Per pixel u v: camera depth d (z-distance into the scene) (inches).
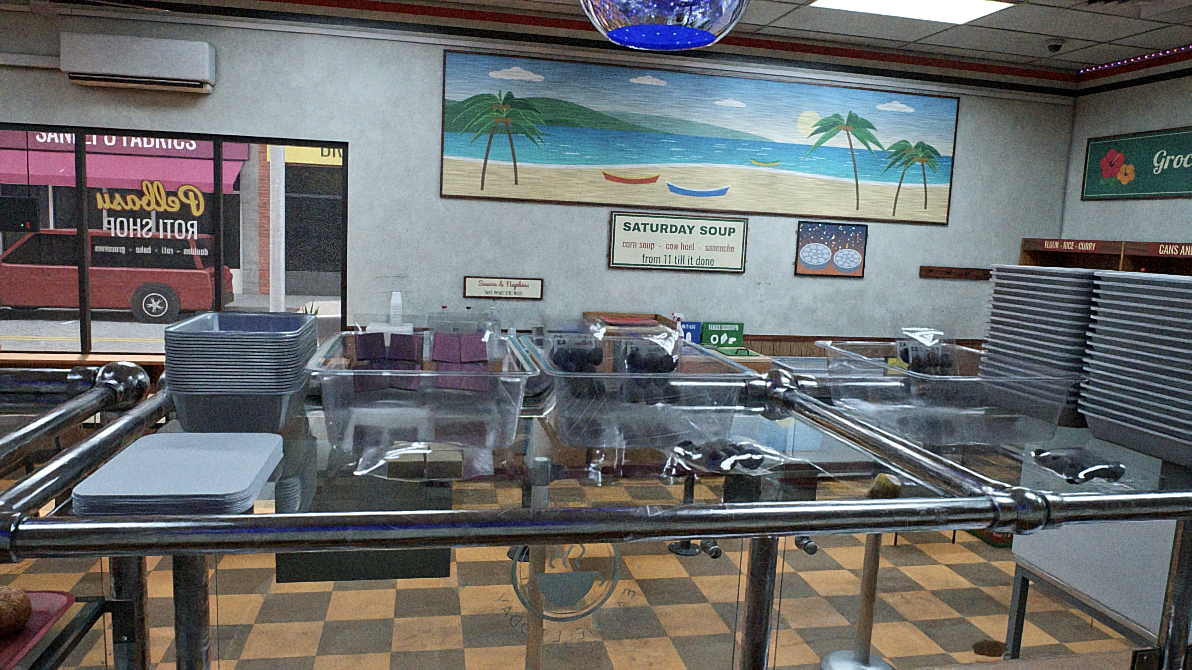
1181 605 62.99
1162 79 237.00
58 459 30.16
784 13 221.24
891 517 29.68
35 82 208.30
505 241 238.61
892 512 29.74
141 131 216.48
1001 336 52.60
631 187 243.41
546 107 235.16
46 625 40.82
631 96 239.65
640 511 27.99
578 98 236.64
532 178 237.17
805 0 208.04
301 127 223.06
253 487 29.13
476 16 228.27
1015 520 30.63
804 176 253.93
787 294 258.76
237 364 37.08
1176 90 232.34
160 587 151.77
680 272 250.63
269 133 221.61
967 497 30.92
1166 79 235.65
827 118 252.83
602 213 243.23
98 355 220.43
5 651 39.36
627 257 246.09
